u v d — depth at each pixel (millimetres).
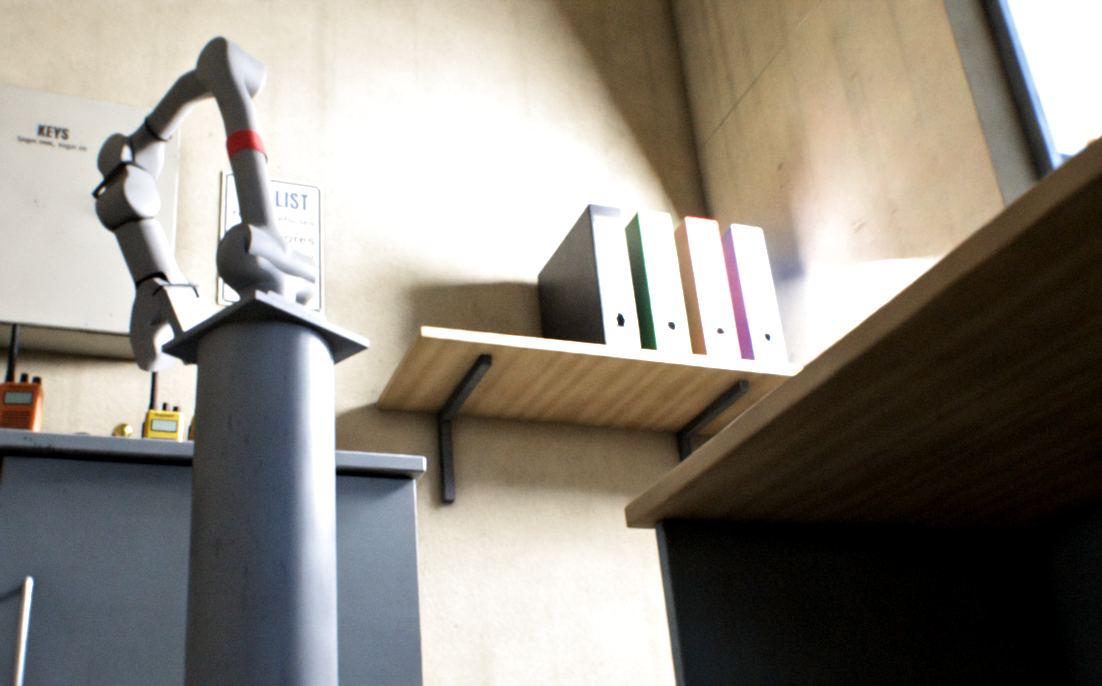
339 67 2458
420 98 2501
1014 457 1322
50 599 1392
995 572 1586
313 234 2256
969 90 1869
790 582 1459
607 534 2213
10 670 1344
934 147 1938
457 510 2122
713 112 2666
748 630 1408
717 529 1453
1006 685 1512
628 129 2685
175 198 2074
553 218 2493
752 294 2209
